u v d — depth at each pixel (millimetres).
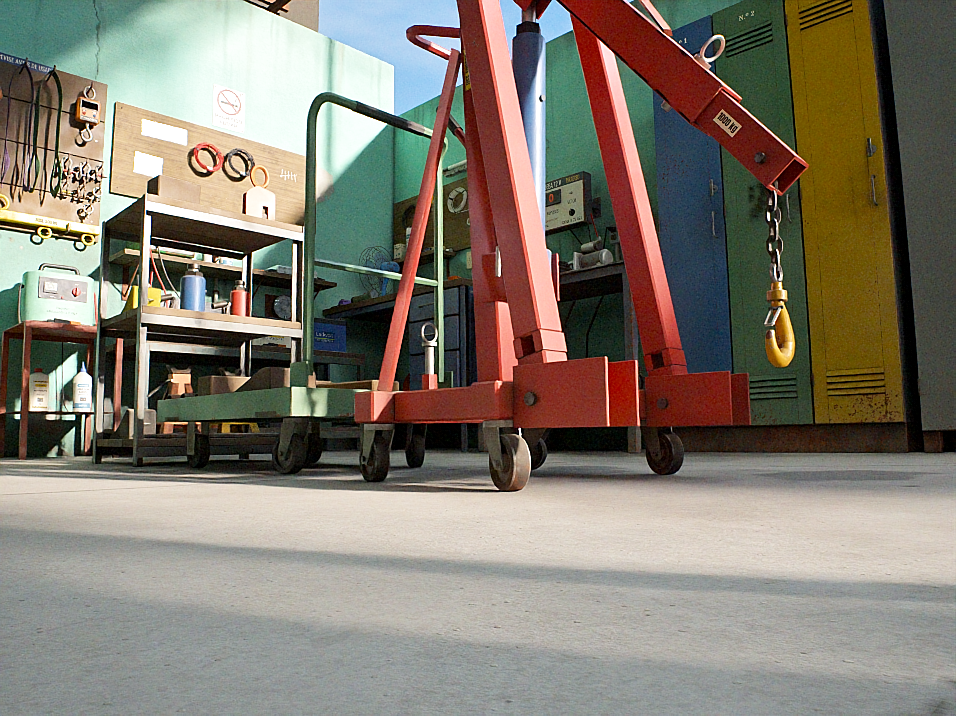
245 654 299
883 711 224
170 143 3887
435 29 1608
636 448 2891
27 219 3296
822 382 2506
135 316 2250
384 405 1363
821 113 2557
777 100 2677
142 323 2211
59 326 2996
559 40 4051
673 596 396
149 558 537
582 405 1050
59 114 3398
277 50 4446
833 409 2474
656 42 1236
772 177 1085
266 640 320
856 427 2450
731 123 1137
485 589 423
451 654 298
